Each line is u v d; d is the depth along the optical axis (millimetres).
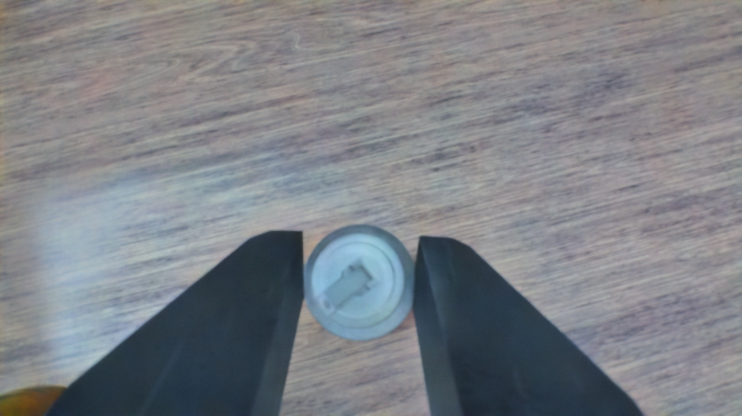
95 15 226
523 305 94
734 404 182
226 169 206
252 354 76
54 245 198
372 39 222
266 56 220
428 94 215
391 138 210
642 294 193
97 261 196
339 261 101
